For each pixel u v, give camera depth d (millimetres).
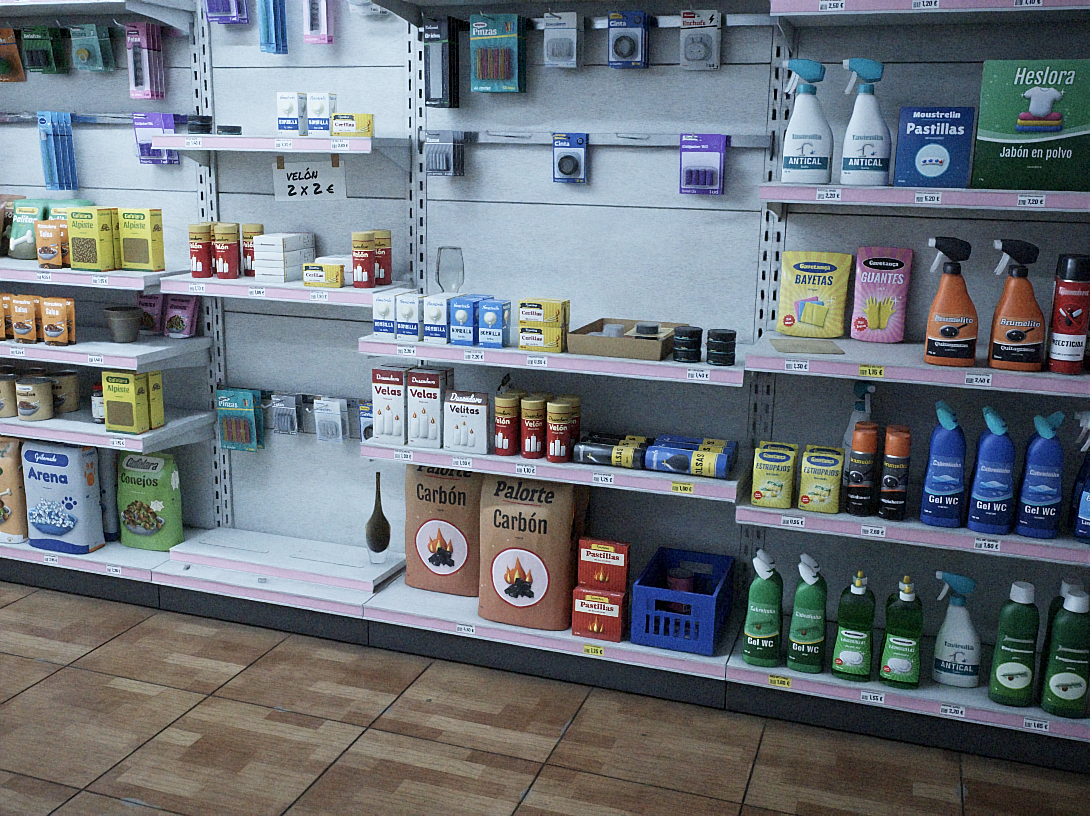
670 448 2648
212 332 3374
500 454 2773
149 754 2475
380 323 2807
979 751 2532
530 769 2446
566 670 2842
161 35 3194
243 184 3243
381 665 2927
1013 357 2322
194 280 3059
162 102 3263
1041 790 2403
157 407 3202
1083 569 2686
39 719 2616
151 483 3293
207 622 3171
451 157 2885
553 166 2882
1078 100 2228
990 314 2634
